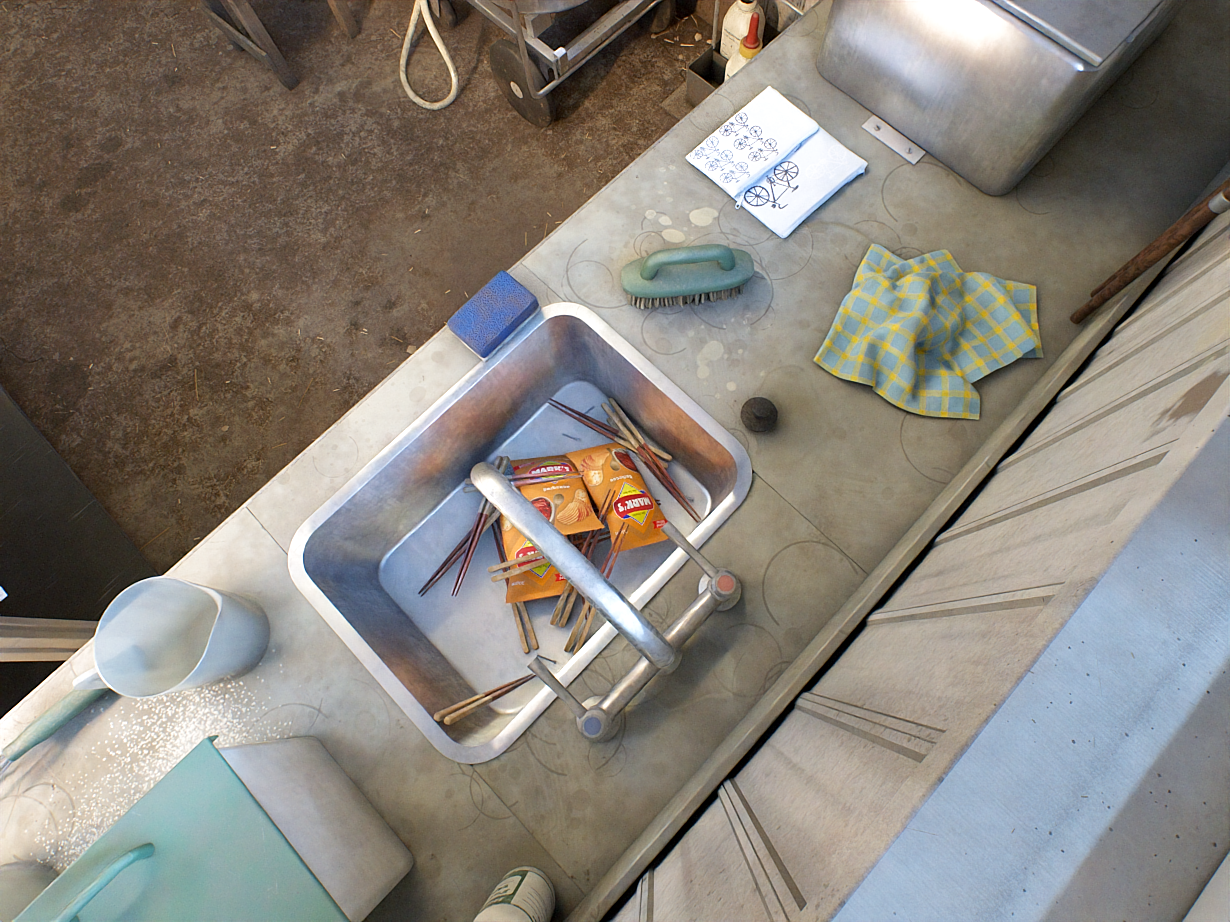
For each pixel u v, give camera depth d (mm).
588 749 798
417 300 1972
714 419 907
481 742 817
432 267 2001
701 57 2031
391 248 2022
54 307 1991
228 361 1931
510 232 2028
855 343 927
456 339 946
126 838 592
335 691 821
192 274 2012
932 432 896
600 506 1009
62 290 2006
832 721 574
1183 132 1017
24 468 1608
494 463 1073
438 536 1077
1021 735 332
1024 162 919
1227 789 324
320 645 836
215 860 586
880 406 907
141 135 2155
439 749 799
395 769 796
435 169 2096
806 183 993
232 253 2029
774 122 1018
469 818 780
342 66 2214
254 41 2032
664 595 845
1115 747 330
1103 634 344
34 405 1906
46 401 1909
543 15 1883
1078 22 766
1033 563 475
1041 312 940
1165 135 1016
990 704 340
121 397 1908
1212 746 329
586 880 760
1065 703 336
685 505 1082
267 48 2041
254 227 2052
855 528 863
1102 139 1016
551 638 1030
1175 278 804
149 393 1909
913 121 990
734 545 860
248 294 1989
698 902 507
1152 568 353
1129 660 341
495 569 979
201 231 2052
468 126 2138
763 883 420
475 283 1983
